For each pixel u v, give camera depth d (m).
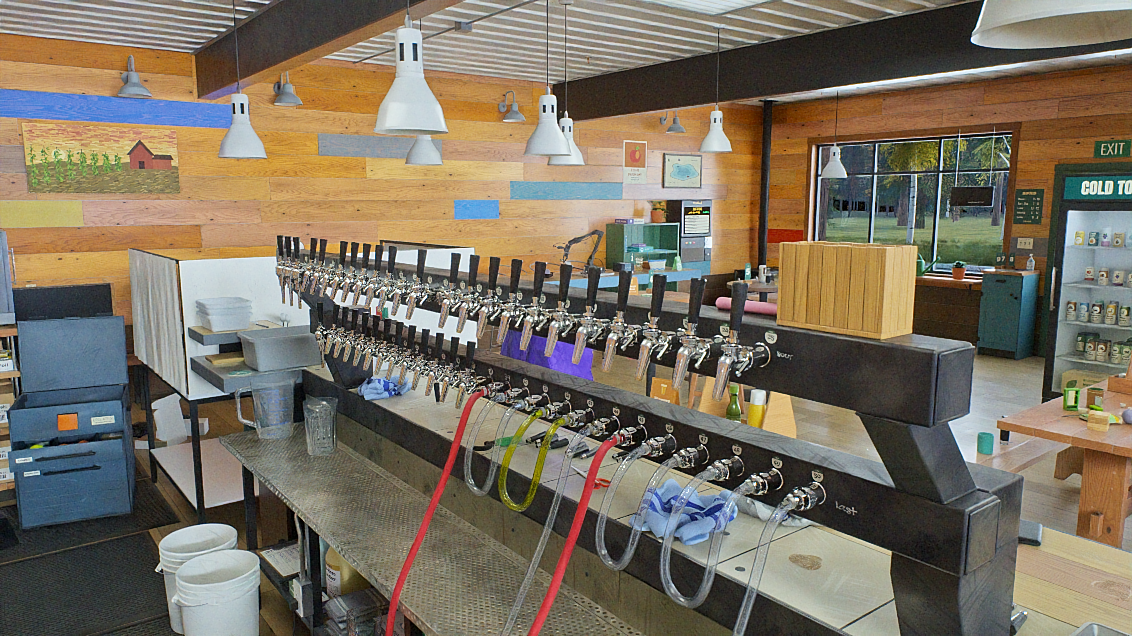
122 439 4.330
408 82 2.842
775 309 1.266
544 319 1.551
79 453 4.183
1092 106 8.386
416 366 2.300
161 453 4.924
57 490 4.304
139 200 6.901
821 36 6.481
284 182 7.638
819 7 5.748
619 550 1.841
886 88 9.979
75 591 3.627
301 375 3.535
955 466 1.125
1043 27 1.306
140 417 6.571
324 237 7.944
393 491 2.671
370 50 7.346
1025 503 4.681
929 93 9.763
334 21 4.474
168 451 4.963
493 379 2.072
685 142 10.889
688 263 11.211
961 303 9.683
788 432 2.295
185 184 7.107
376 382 3.026
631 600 1.817
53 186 6.473
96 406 4.329
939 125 9.700
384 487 2.708
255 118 7.406
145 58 6.800
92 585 3.685
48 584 3.701
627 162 10.283
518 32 6.600
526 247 9.469
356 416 3.069
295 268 2.601
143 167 6.854
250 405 6.948
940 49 5.718
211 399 4.003
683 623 1.684
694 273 8.475
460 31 6.188
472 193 8.926
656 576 1.746
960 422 6.381
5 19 5.680
